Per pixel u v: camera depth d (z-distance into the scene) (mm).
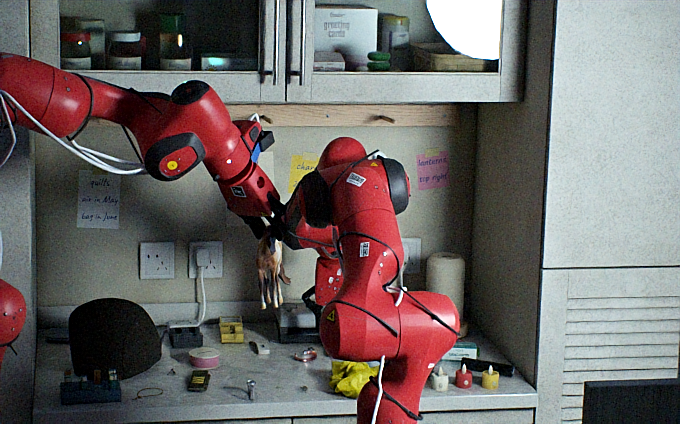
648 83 3109
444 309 2538
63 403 3017
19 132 2883
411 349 2517
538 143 3159
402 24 3450
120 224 3511
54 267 3501
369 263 2551
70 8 3386
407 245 3648
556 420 3218
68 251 3500
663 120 3131
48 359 3294
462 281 3520
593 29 3063
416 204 3640
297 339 3446
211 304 3578
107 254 3519
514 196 3331
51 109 2500
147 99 2708
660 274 3198
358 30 3426
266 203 2754
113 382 3040
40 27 3029
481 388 3189
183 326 3461
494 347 3472
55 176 3460
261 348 3376
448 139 3623
